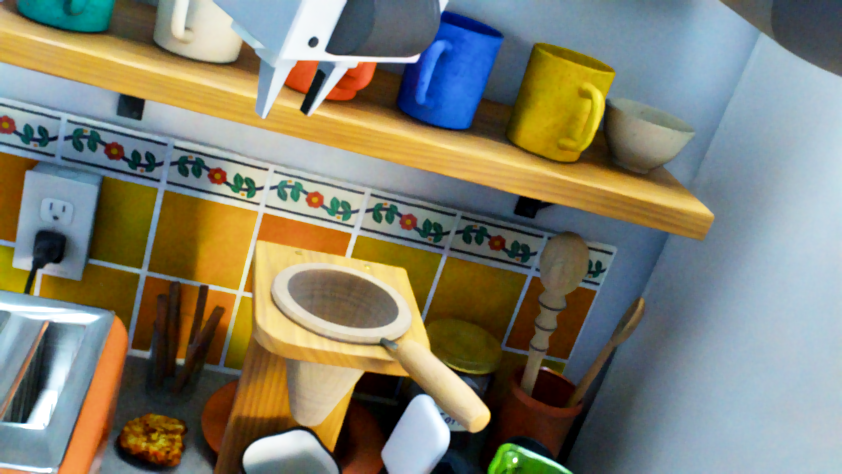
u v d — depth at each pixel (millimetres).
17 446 597
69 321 744
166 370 1001
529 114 803
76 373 686
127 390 978
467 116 803
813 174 802
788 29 270
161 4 743
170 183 961
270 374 760
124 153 941
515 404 998
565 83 781
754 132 912
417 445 839
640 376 1023
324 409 680
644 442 979
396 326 647
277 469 775
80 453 625
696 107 1008
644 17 957
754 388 812
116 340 758
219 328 1042
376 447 991
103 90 921
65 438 618
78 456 621
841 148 773
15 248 928
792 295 790
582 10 946
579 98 786
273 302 638
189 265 1004
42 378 762
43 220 919
